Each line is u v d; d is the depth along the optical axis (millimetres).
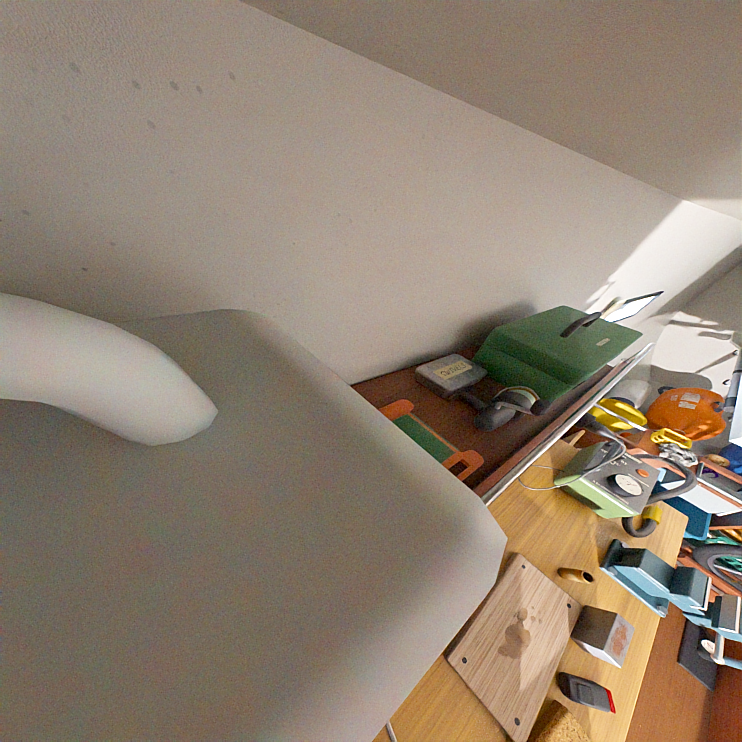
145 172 132
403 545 51
